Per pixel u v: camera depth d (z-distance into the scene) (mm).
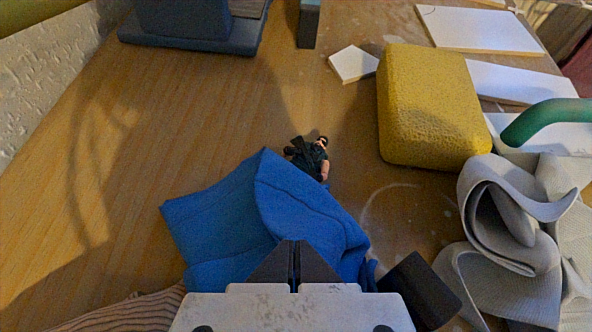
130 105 281
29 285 187
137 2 284
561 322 197
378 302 91
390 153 248
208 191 226
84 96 284
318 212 193
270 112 290
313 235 162
